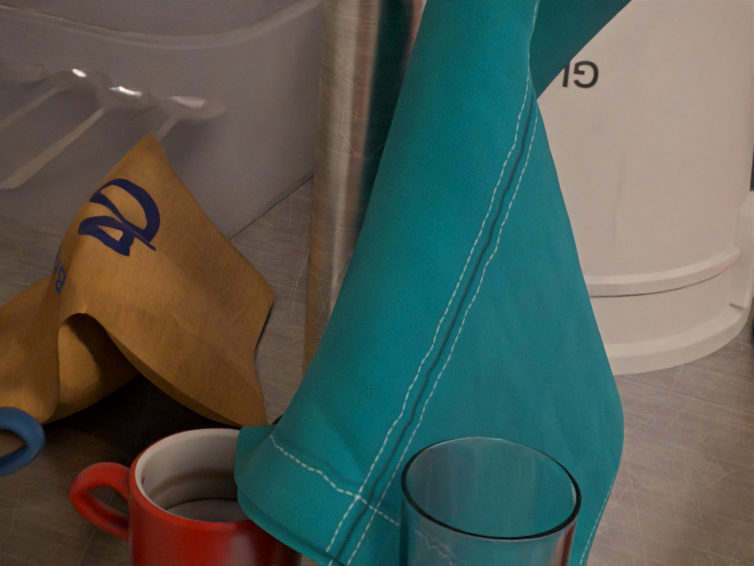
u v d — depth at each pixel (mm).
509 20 503
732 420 726
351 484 495
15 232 841
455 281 504
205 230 744
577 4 548
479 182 505
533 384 549
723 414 730
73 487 545
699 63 724
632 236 740
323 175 598
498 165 508
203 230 742
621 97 715
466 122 502
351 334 500
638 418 720
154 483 560
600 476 605
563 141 720
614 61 708
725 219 773
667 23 708
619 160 725
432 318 501
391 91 579
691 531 642
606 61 708
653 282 748
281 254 844
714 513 656
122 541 604
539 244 529
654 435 708
